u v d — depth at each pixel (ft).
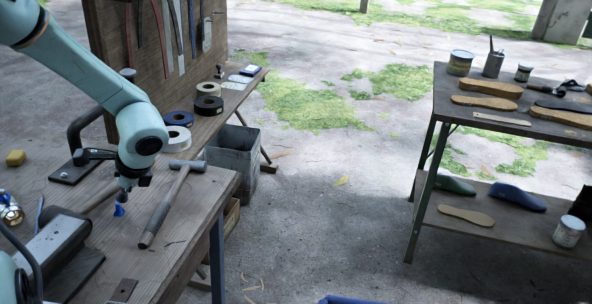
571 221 6.113
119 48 4.553
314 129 9.832
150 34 5.057
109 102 2.611
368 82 12.254
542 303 6.249
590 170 9.338
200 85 6.284
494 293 6.330
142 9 4.714
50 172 3.512
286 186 8.024
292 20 16.488
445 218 6.500
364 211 7.614
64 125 9.130
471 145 9.811
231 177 3.651
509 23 18.710
